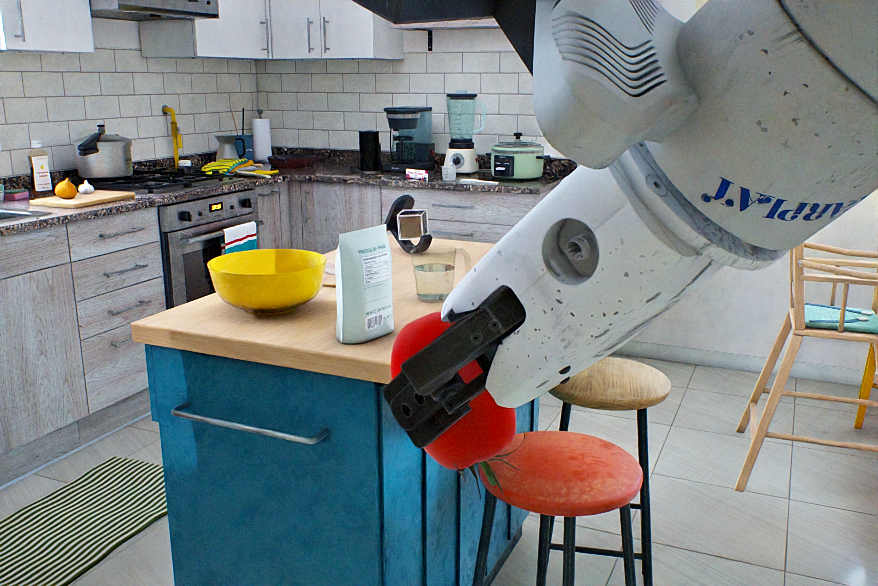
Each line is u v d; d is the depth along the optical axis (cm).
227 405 156.3
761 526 255.7
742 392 365.0
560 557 239.2
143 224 317.4
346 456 147.3
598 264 24.9
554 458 159.7
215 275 159.3
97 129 365.9
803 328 267.8
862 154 21.3
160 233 329.3
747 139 21.8
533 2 28.0
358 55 399.3
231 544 164.8
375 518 148.0
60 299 285.0
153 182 339.6
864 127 20.7
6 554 239.4
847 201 22.9
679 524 256.8
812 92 20.6
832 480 285.1
